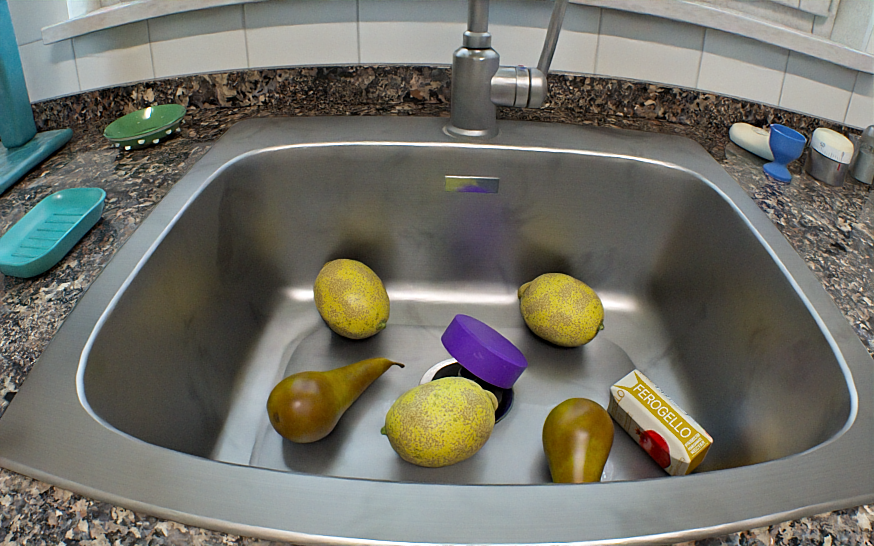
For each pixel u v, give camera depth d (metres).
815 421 0.268
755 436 0.347
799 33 0.498
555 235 0.558
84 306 0.297
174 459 0.211
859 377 0.243
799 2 0.553
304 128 0.547
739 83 0.590
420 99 0.624
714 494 0.195
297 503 0.199
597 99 0.609
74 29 0.535
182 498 0.195
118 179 0.465
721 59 0.574
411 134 0.529
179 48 0.602
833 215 0.433
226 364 0.469
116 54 0.600
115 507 0.189
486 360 0.448
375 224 0.560
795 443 0.286
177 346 0.384
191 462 0.211
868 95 0.560
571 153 0.507
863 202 0.470
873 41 0.512
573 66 0.605
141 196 0.432
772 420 0.328
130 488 0.194
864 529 0.168
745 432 0.363
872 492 0.179
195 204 0.420
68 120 0.638
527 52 0.599
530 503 0.200
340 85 0.616
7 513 0.172
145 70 0.618
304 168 0.523
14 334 0.274
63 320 0.290
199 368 0.419
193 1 0.528
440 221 0.555
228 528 0.187
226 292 0.482
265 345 0.530
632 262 0.560
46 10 0.546
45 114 0.630
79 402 0.231
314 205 0.547
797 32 0.501
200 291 0.428
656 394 0.423
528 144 0.513
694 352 0.474
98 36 0.581
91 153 0.534
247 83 0.615
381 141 0.513
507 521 0.194
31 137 0.540
